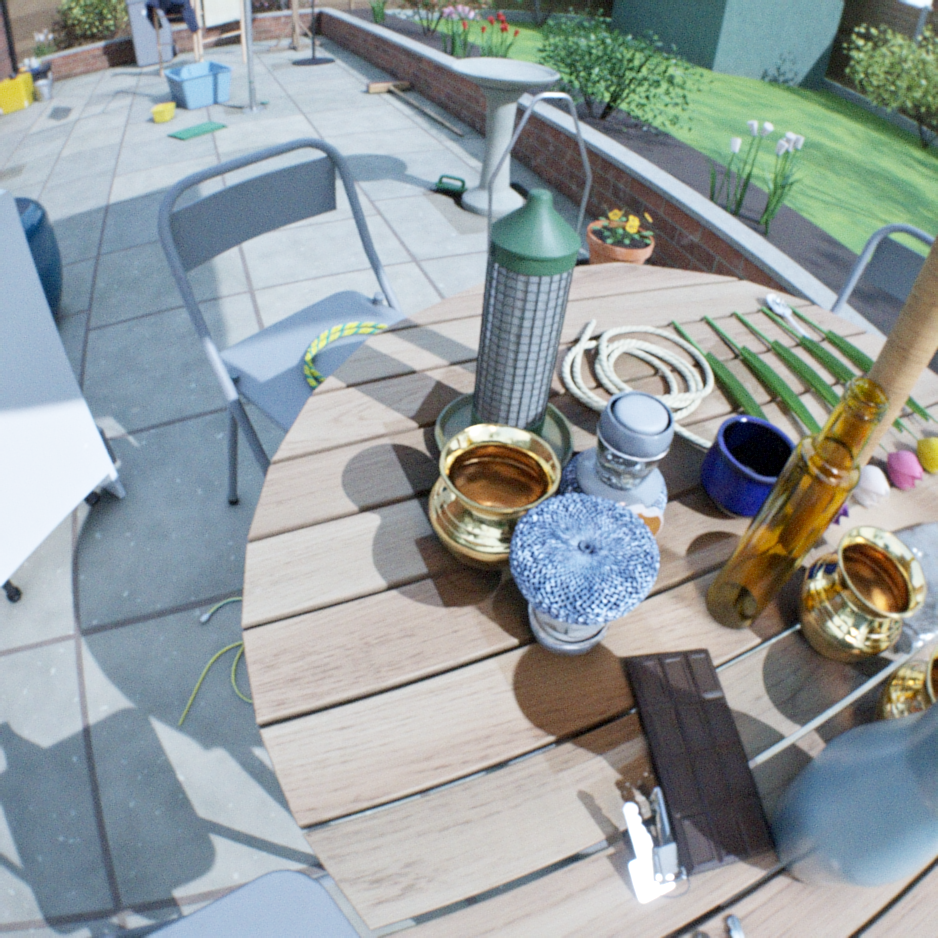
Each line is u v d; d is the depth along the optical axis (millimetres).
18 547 1149
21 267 934
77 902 807
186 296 954
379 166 2933
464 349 711
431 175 2870
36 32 5125
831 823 293
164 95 4201
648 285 846
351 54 5178
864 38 6341
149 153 3150
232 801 991
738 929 318
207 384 1737
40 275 1696
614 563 389
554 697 441
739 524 561
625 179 2347
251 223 1063
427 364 689
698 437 626
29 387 1057
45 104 4458
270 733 407
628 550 395
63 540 1336
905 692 383
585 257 2369
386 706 429
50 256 1722
